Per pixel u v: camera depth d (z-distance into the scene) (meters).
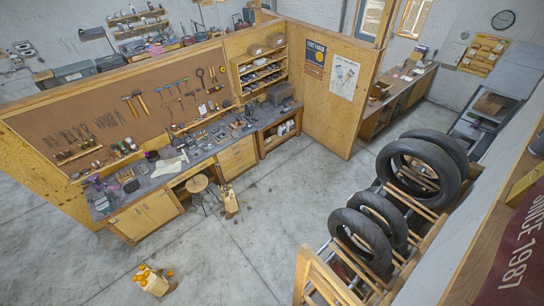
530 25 3.762
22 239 3.404
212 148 3.372
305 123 4.696
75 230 3.482
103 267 3.099
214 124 3.773
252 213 3.603
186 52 2.903
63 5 4.977
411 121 5.069
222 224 3.496
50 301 2.836
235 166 3.831
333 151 4.441
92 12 5.339
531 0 3.627
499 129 2.737
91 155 2.790
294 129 4.657
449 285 0.736
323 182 3.983
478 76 4.610
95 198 2.825
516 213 0.655
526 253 0.482
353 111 3.552
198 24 7.055
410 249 2.212
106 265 3.116
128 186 2.929
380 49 2.779
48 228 3.516
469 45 4.479
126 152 2.976
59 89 2.311
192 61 3.004
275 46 3.599
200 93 3.337
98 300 2.830
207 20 7.171
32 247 3.316
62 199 2.862
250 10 7.520
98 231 3.461
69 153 2.575
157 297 2.836
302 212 3.593
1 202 3.868
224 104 3.631
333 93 3.687
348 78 3.314
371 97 4.132
